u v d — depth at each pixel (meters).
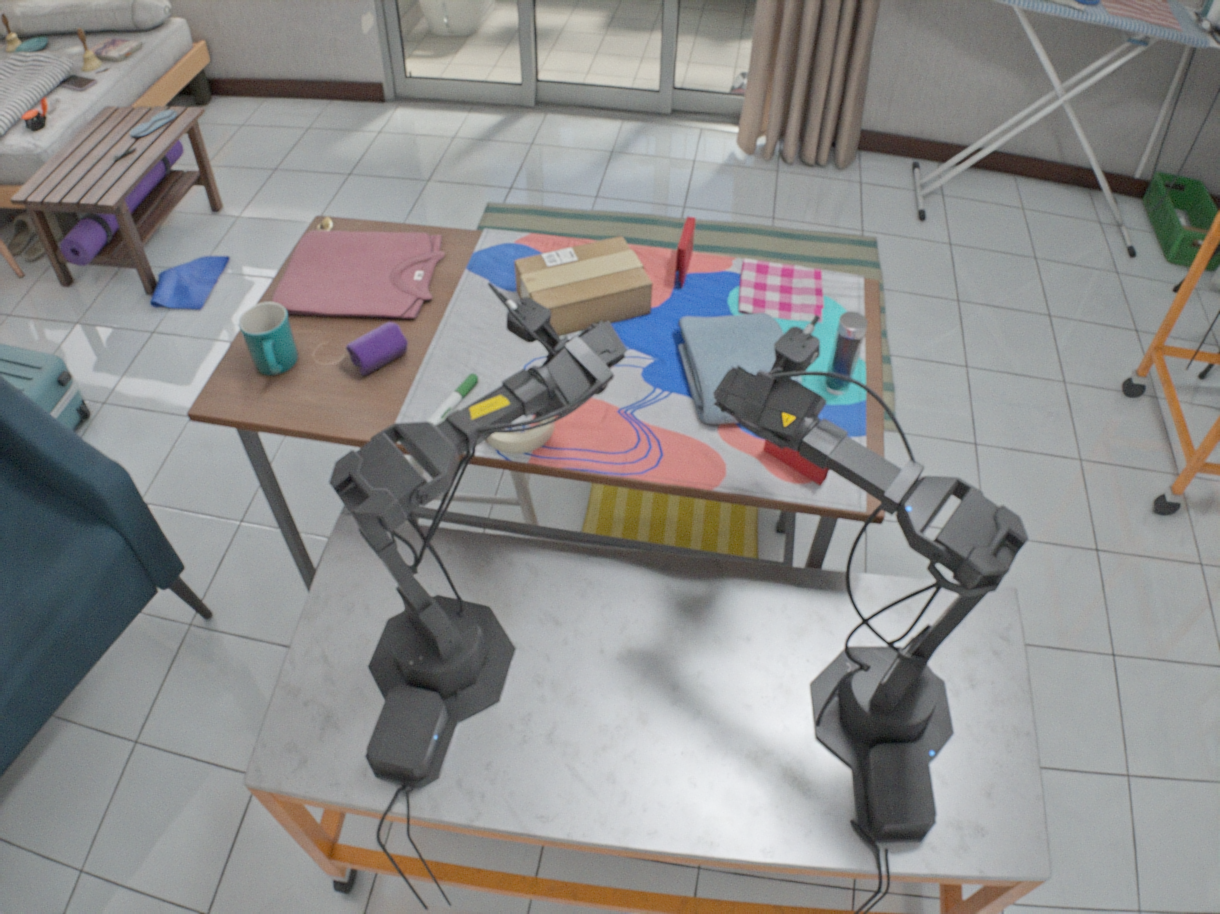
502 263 1.659
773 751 1.245
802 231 2.960
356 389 1.449
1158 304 2.794
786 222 3.003
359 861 1.462
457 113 3.452
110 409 2.411
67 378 2.238
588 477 1.349
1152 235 3.055
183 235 2.940
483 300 1.591
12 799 1.675
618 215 2.995
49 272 2.822
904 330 2.664
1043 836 1.154
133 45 3.051
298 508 2.203
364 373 1.454
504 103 3.479
